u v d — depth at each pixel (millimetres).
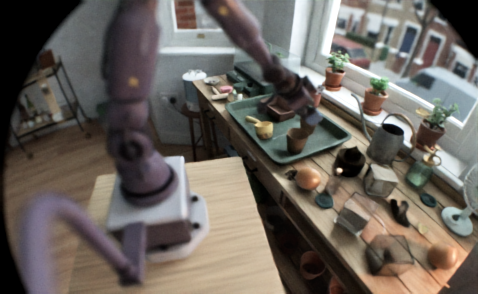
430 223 655
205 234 621
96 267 545
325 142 916
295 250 1217
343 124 1028
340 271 685
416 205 705
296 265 1159
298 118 1038
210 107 1204
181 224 492
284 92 519
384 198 721
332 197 716
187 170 809
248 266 572
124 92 328
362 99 1096
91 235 265
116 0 1855
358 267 555
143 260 409
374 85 925
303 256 1096
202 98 1290
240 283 542
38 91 1986
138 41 290
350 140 941
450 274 537
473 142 727
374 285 523
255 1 1305
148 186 452
